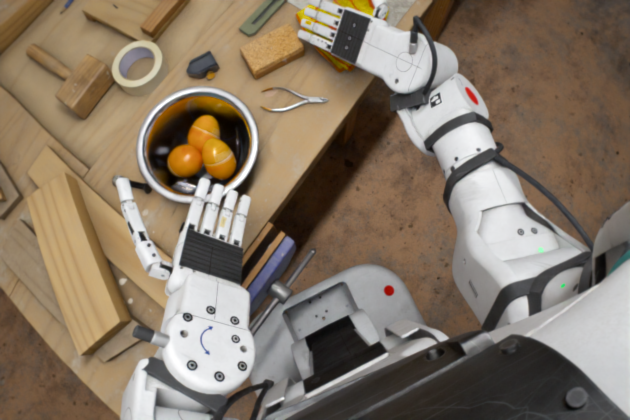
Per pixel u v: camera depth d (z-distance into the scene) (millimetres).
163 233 721
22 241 696
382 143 1649
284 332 1129
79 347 614
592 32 1784
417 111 576
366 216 1585
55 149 757
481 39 1752
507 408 93
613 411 79
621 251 230
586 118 1675
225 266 469
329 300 1304
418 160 1633
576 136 1655
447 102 539
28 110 828
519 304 375
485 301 428
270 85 781
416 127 577
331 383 469
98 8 836
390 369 152
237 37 804
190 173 686
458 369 120
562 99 1692
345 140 1582
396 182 1614
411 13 814
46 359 1467
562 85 1708
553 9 1807
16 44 871
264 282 706
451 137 529
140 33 836
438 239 1564
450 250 1555
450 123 531
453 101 533
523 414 89
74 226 656
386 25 623
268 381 532
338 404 139
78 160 754
